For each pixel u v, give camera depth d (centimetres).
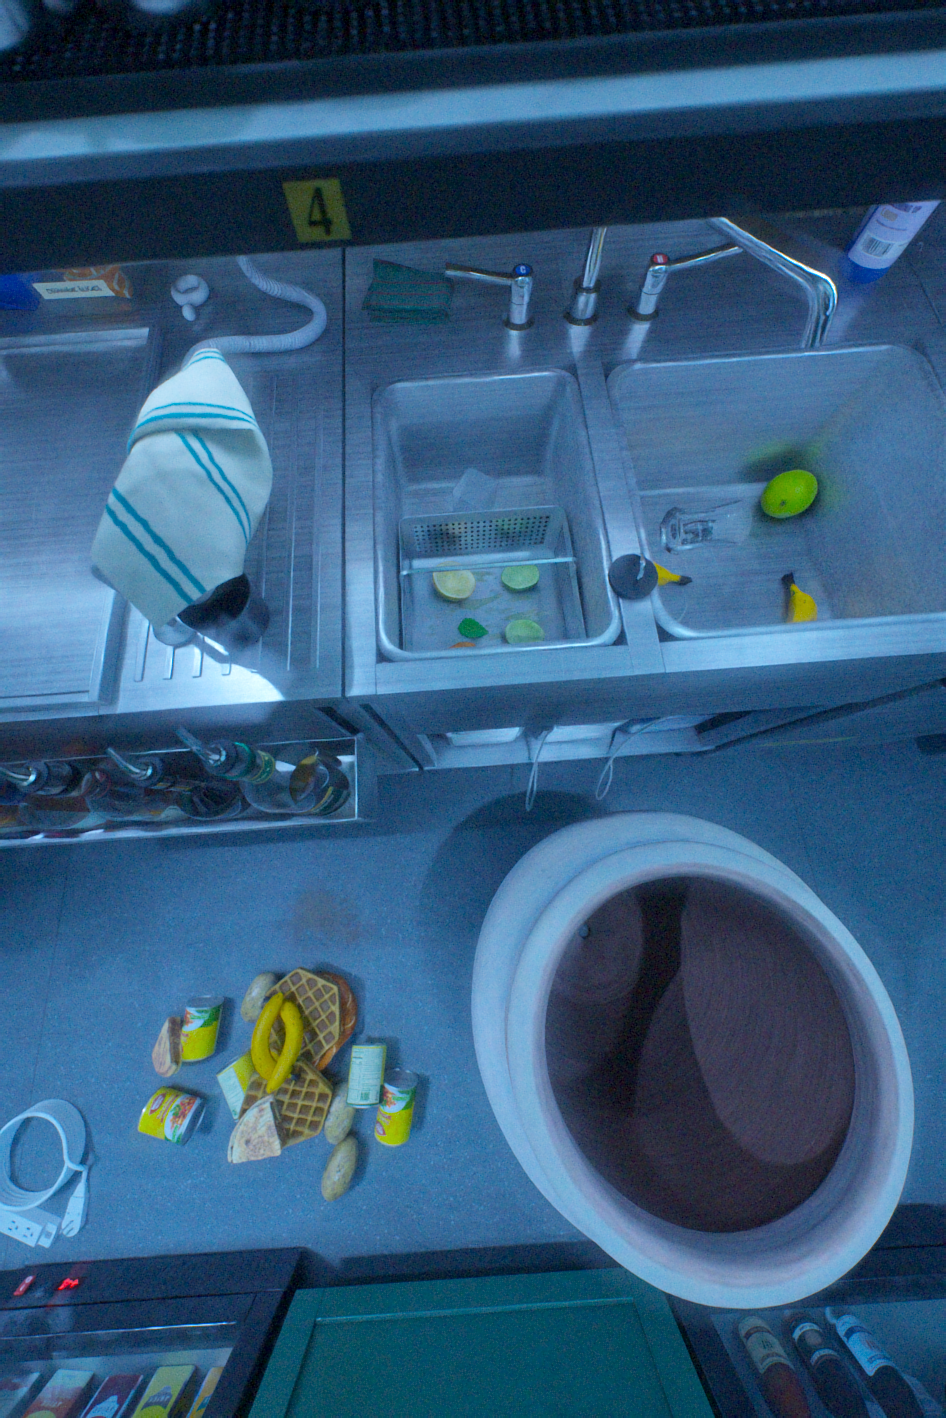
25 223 23.9
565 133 22.6
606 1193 47.2
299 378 51.3
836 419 59.3
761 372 52.4
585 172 23.6
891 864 109.6
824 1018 64.7
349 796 60.7
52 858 114.8
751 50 23.0
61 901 111.9
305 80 22.9
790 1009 70.5
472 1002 61.0
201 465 32.2
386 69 22.8
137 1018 104.5
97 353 52.4
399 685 41.0
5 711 40.6
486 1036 56.5
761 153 23.3
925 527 50.6
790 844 111.4
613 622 42.2
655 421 58.0
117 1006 105.3
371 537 45.4
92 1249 93.2
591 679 41.1
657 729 99.9
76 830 62.0
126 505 29.3
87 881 113.1
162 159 22.8
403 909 109.5
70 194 23.0
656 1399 64.1
